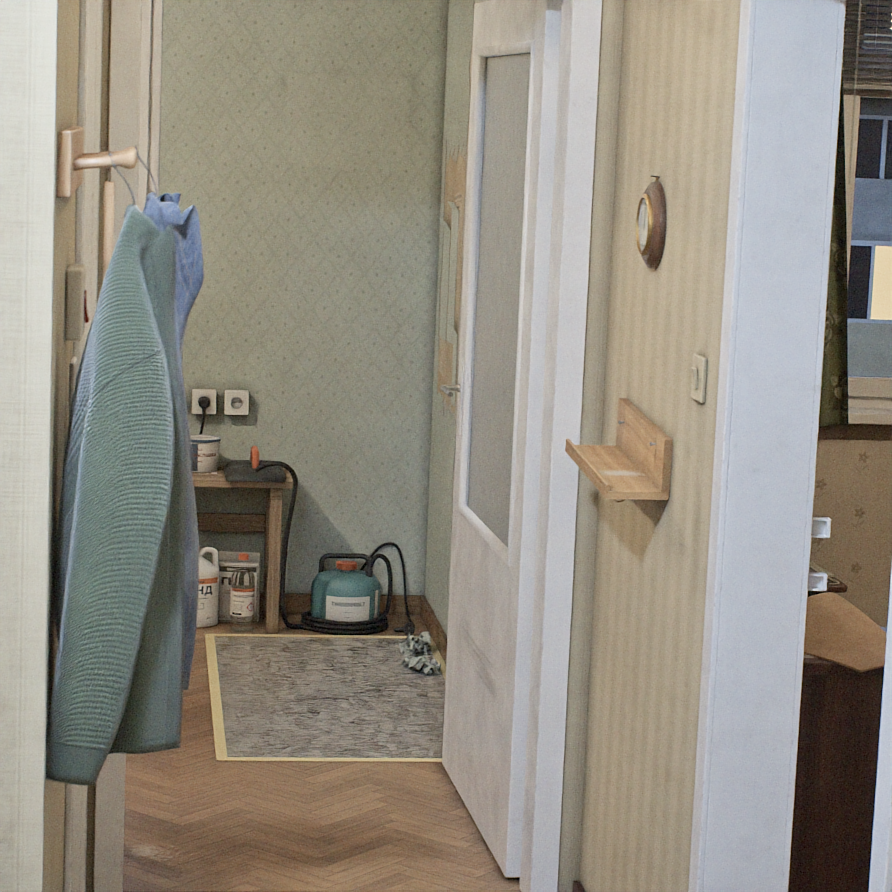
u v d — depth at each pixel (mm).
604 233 4880
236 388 7820
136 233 3000
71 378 3550
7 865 2955
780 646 3909
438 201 7813
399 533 7967
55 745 3000
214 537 7886
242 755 6180
